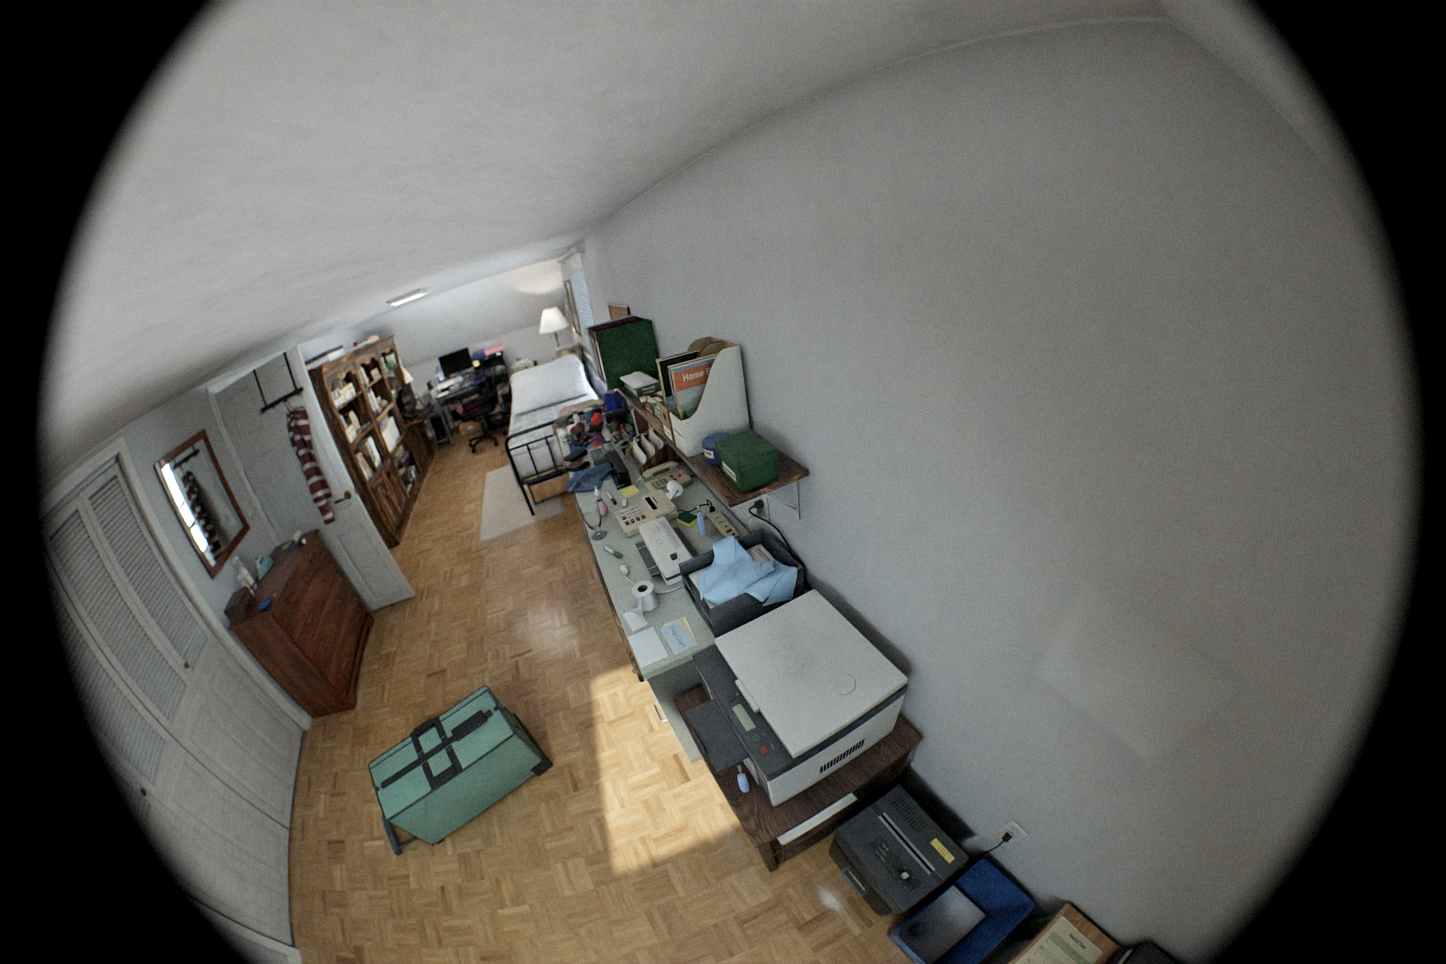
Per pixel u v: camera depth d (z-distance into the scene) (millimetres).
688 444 1294
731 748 884
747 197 958
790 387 1105
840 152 640
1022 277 452
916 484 789
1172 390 306
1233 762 190
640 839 1216
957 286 556
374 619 2365
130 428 549
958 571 740
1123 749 402
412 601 2549
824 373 950
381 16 131
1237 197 147
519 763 1357
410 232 965
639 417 2704
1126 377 361
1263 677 182
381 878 803
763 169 856
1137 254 293
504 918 825
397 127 346
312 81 151
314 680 1469
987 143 401
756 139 828
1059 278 402
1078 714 501
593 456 2444
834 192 701
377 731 1545
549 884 1003
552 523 3318
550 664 2059
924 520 796
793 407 1125
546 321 5437
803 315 944
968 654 760
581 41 318
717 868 1098
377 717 1629
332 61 145
